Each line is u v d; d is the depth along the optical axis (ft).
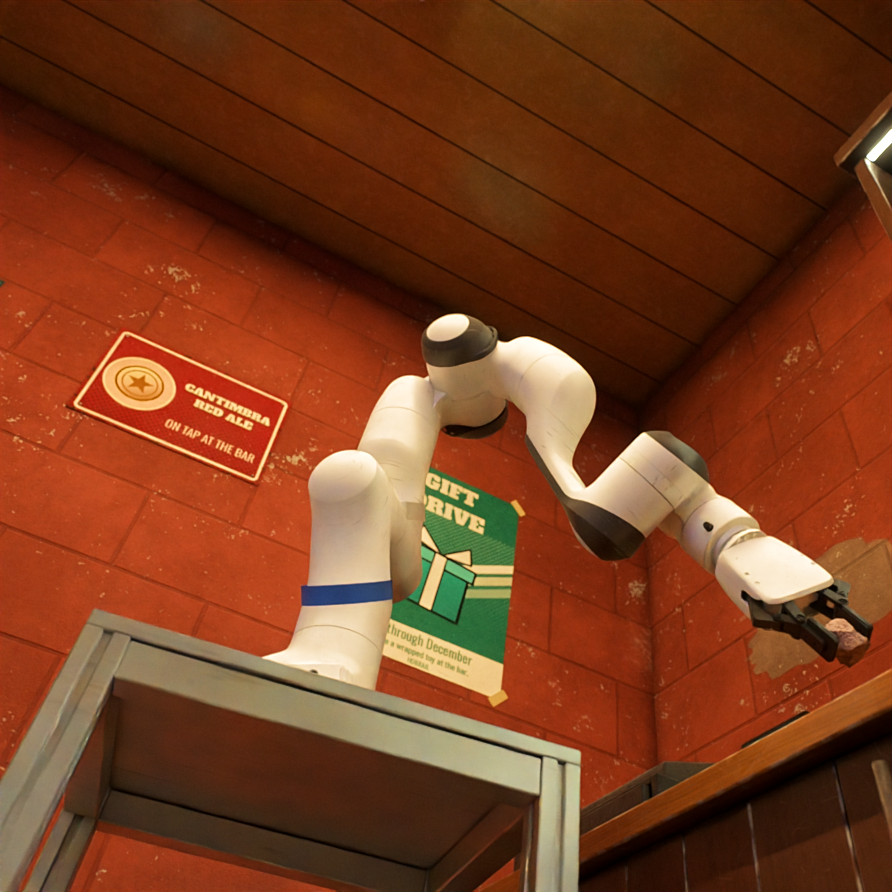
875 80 6.832
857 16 6.525
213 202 8.149
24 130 7.481
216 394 6.620
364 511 3.360
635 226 7.978
